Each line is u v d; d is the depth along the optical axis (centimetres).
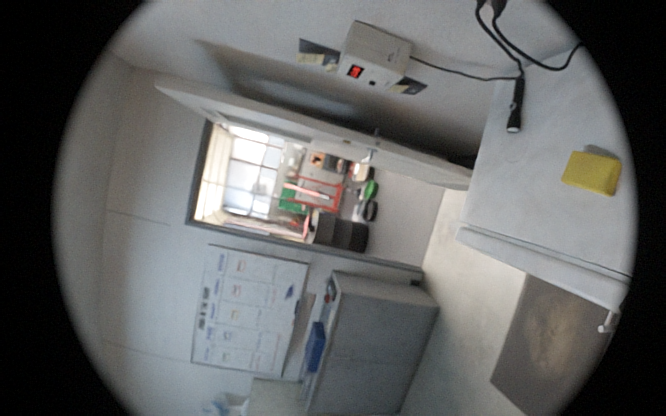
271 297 212.0
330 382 190.8
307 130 126.9
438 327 197.3
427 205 258.1
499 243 60.6
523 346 123.9
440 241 223.0
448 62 80.6
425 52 78.9
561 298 111.4
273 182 1600.3
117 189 177.2
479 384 144.1
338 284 190.4
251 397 198.1
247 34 94.3
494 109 71.4
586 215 40.9
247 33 93.5
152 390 206.5
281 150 1576.3
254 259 204.4
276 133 166.3
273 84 150.8
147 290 193.2
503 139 65.9
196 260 197.3
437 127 151.8
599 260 36.9
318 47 92.7
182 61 139.9
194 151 184.5
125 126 171.4
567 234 44.0
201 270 199.3
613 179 35.2
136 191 180.4
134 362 199.5
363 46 73.0
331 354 186.7
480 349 151.9
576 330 99.5
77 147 131.3
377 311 187.9
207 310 203.6
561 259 45.4
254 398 198.0
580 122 44.6
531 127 57.2
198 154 184.4
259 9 75.6
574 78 46.4
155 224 187.0
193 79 175.5
